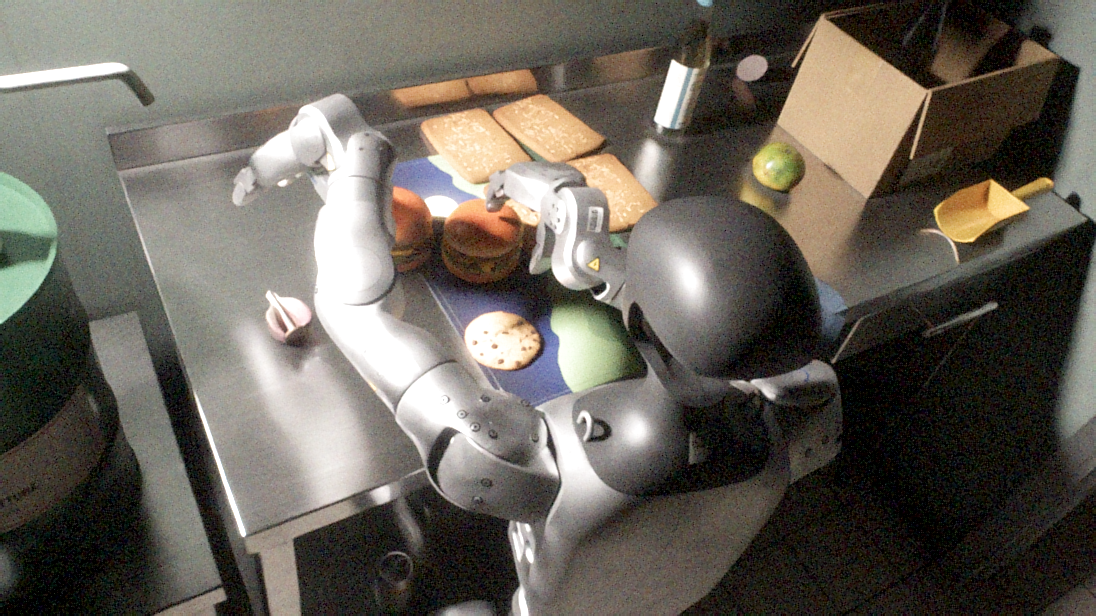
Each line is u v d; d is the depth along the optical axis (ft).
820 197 4.341
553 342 3.350
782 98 4.981
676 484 2.016
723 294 1.628
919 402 6.107
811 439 2.248
